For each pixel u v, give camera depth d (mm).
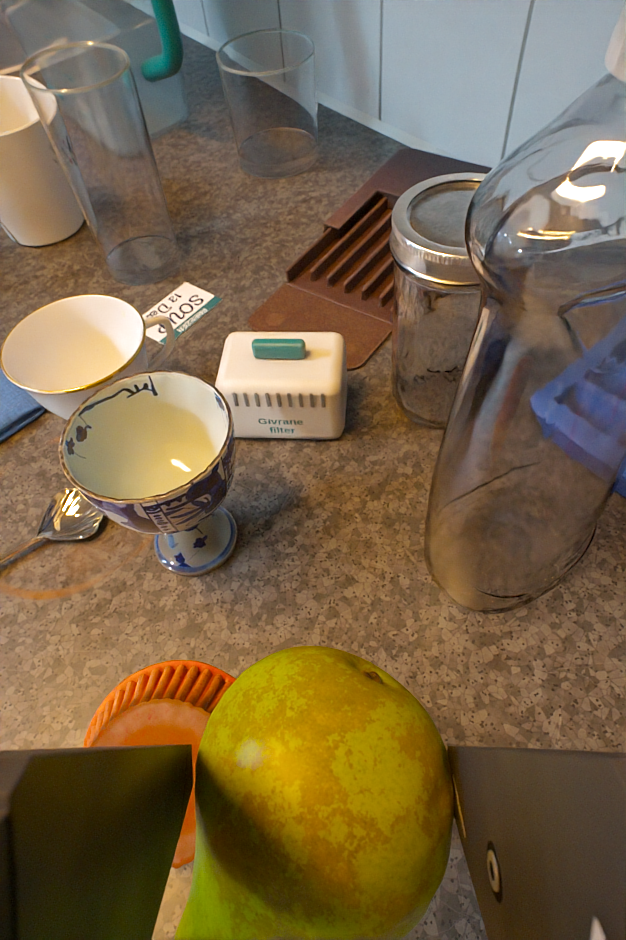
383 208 534
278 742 128
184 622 332
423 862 125
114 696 265
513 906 100
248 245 531
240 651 321
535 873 90
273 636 324
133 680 267
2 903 63
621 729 287
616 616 317
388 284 480
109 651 326
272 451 397
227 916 133
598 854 70
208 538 342
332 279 481
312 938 123
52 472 400
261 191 579
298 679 138
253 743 130
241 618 331
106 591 347
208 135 648
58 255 541
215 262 520
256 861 123
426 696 301
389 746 129
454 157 577
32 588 351
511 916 102
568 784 77
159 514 270
